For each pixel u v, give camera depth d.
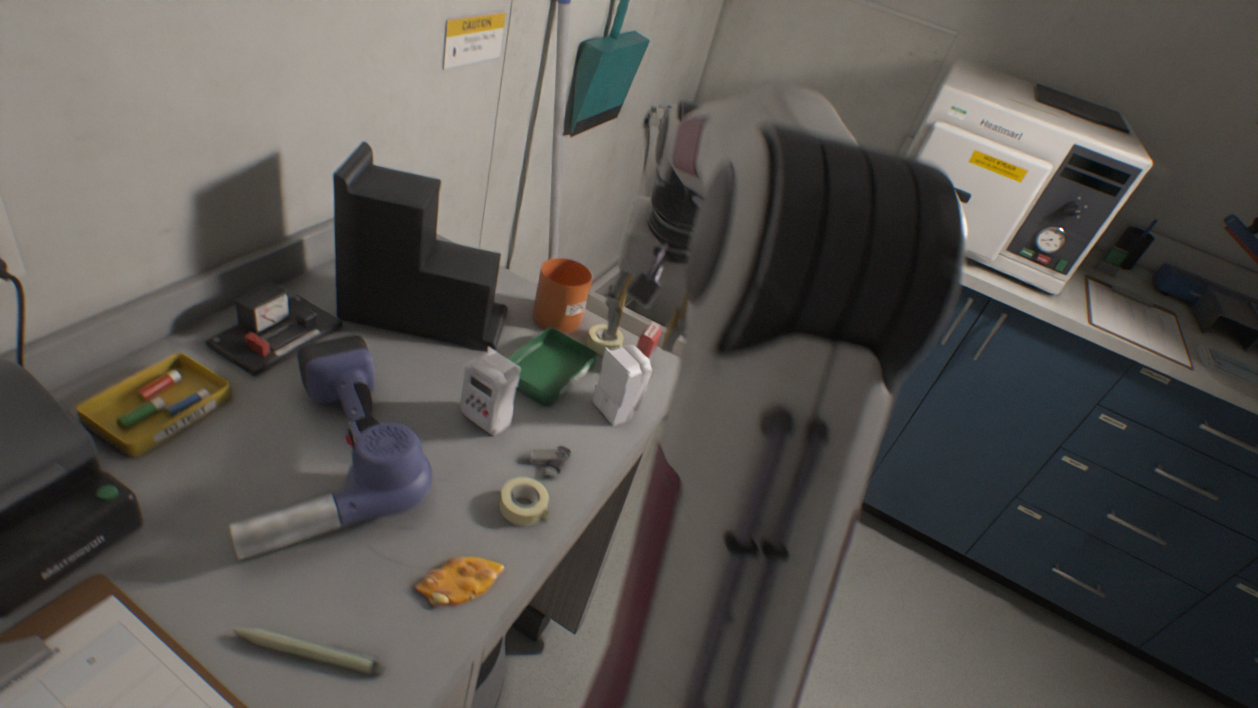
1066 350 1.611
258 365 0.865
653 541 0.298
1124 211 1.924
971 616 1.953
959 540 1.982
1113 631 1.875
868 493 2.061
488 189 1.458
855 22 2.036
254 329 0.899
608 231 2.224
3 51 0.612
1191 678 1.912
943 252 0.251
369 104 1.044
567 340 1.039
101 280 0.794
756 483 0.262
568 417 0.935
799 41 2.134
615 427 0.940
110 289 0.809
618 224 2.278
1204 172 1.798
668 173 0.599
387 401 0.883
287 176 0.968
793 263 0.247
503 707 1.478
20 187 0.674
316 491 0.754
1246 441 1.512
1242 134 1.726
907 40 1.992
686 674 0.287
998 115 1.491
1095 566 1.816
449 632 0.662
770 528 0.273
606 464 0.882
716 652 0.276
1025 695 1.785
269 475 0.756
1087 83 1.834
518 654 1.579
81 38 0.662
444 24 1.107
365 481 0.700
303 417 0.831
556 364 1.011
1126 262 1.883
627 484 1.235
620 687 0.309
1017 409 1.731
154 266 0.847
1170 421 1.570
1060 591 1.899
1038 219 1.542
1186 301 1.791
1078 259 1.540
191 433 0.776
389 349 0.962
